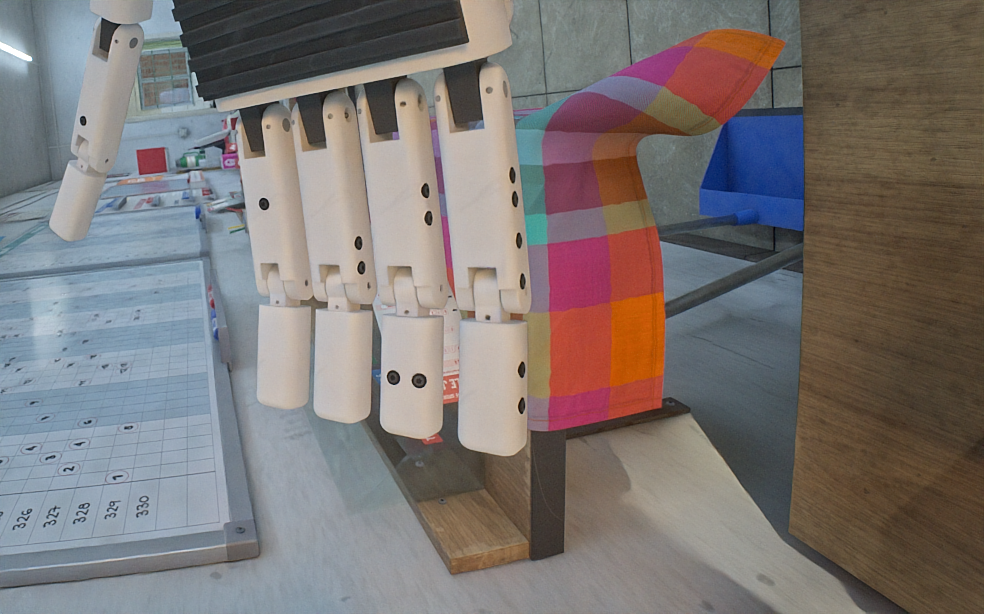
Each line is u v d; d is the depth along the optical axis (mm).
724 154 1187
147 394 795
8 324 1185
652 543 425
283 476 594
